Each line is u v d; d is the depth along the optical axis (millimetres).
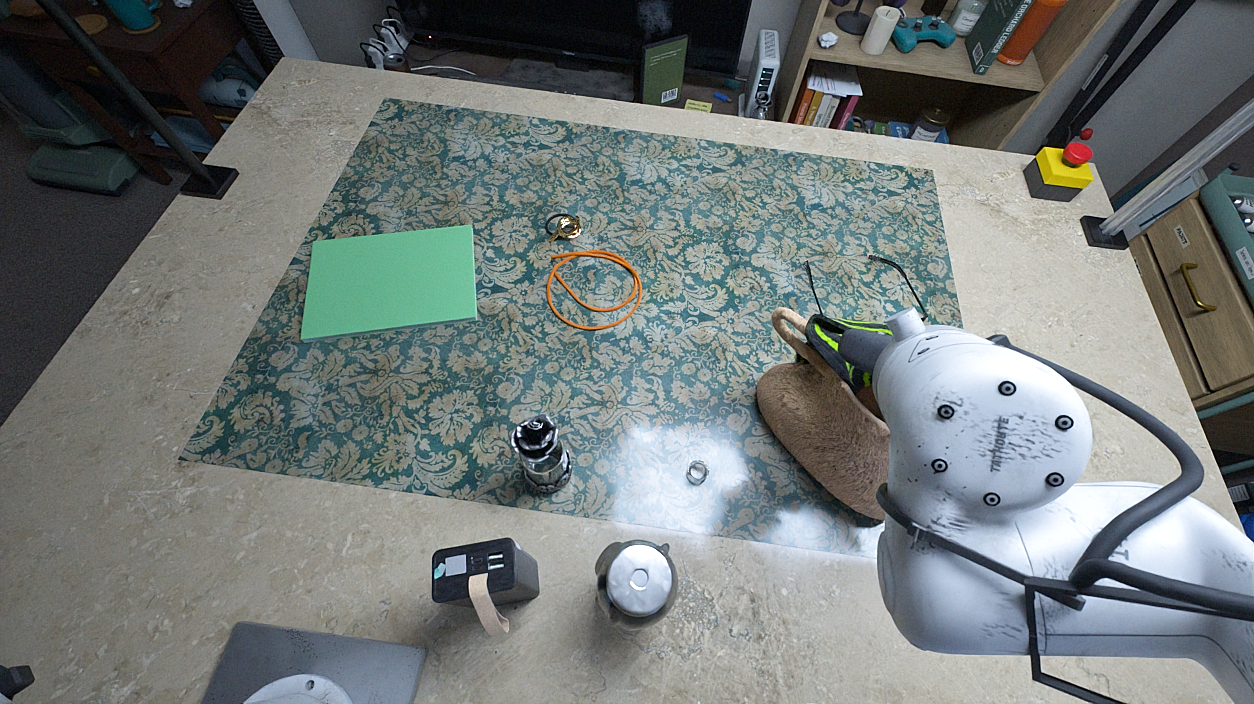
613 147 904
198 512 588
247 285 733
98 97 1822
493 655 538
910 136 1543
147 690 509
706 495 627
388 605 555
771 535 609
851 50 1288
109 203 1889
